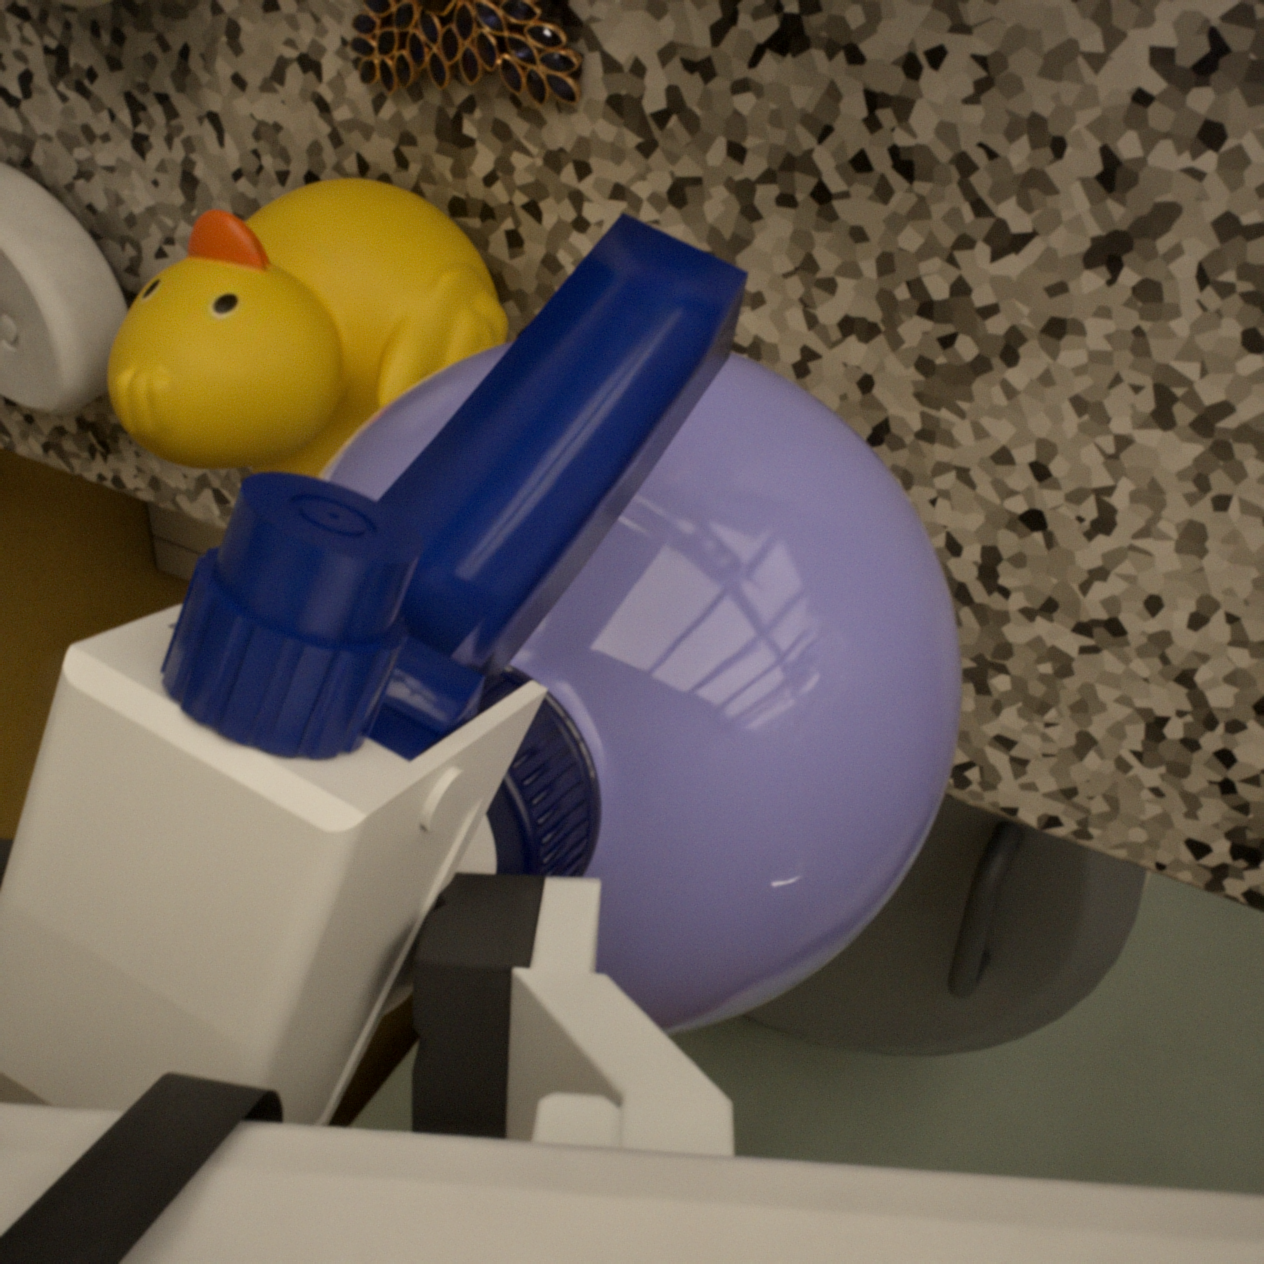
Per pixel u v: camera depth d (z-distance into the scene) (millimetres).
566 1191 99
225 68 384
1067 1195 102
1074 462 336
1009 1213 100
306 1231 95
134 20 389
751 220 341
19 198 422
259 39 375
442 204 376
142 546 700
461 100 359
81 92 409
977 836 748
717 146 336
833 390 353
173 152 405
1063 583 352
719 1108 119
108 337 423
